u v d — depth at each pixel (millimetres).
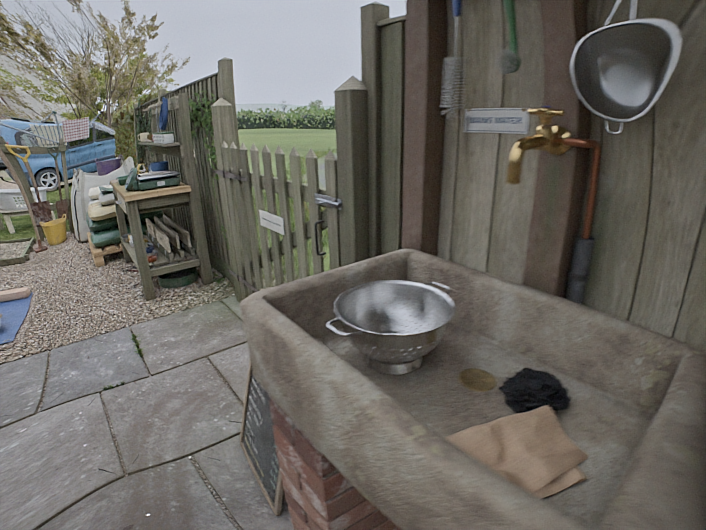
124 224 3373
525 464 533
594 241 766
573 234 767
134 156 5456
